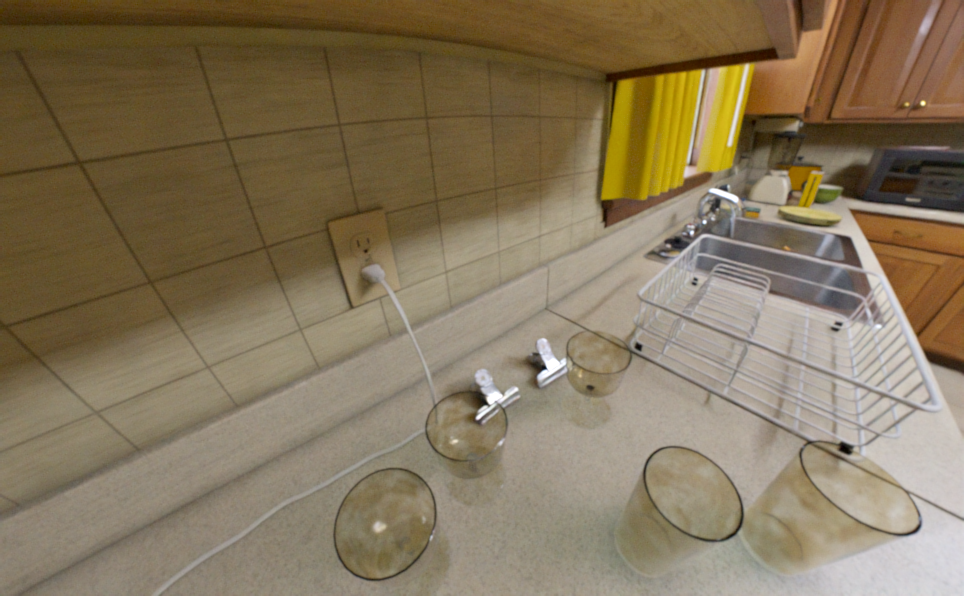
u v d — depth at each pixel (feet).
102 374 0.669
